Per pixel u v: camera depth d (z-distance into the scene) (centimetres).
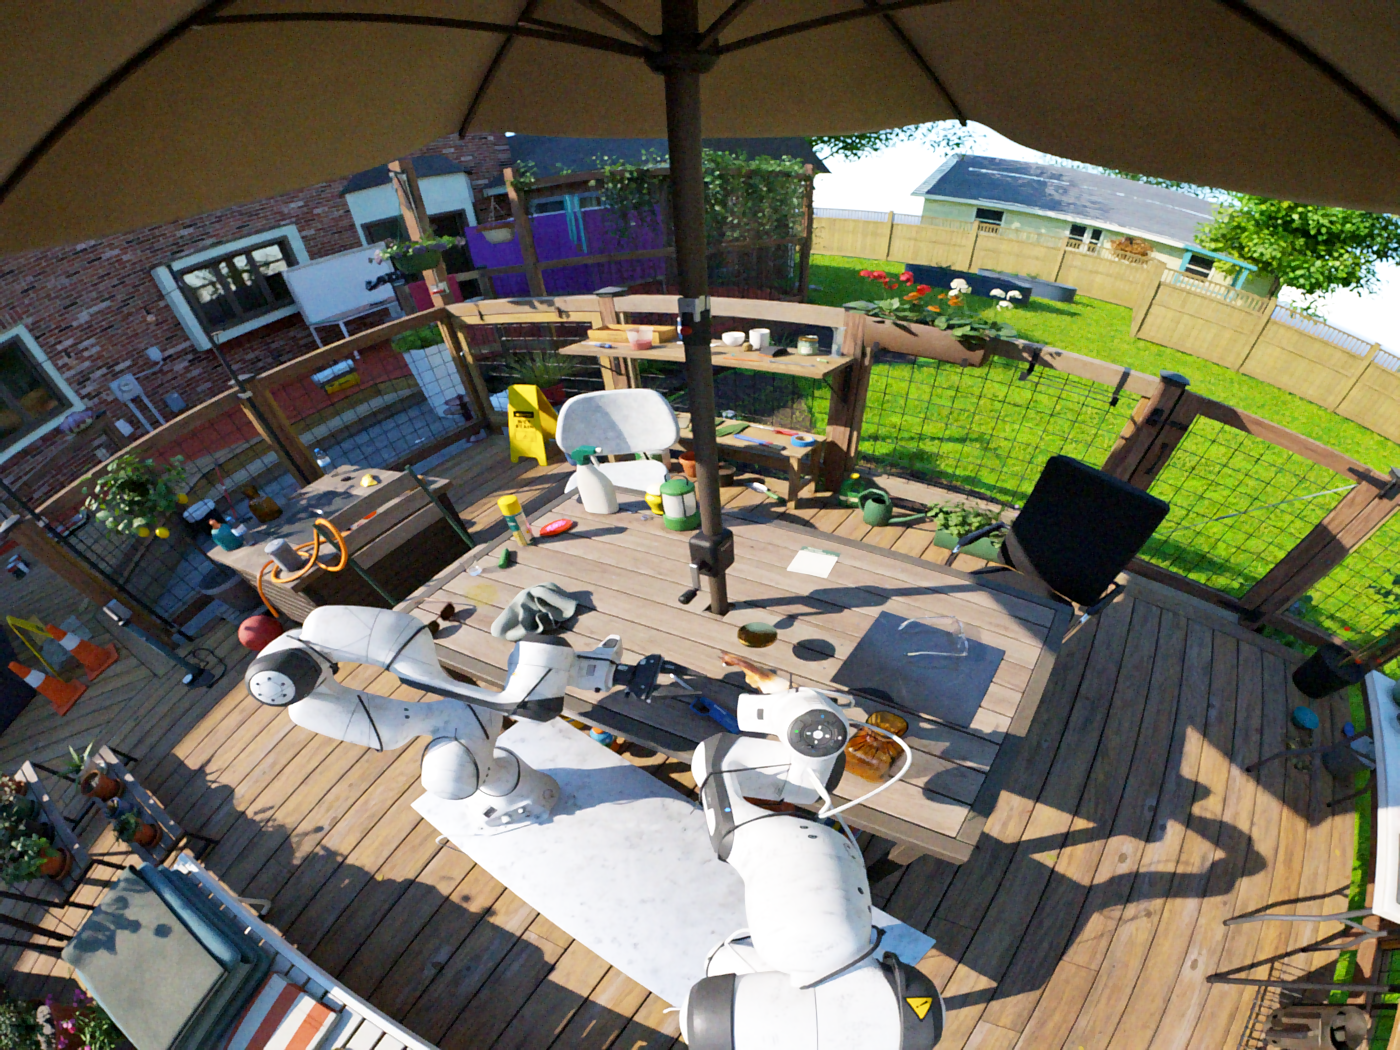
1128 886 164.5
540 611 126.3
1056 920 159.1
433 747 88.1
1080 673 212.3
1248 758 191.6
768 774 69.4
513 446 288.3
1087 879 166.2
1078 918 159.4
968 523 238.0
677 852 117.3
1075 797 182.4
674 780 184.3
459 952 150.7
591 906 110.3
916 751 109.6
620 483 205.1
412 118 38.0
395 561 190.0
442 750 87.2
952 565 245.4
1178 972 147.6
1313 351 567.8
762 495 273.7
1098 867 168.6
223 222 260.2
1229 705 205.9
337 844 167.6
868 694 116.7
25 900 92.8
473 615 128.9
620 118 54.6
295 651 66.4
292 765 183.8
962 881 166.5
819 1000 40.7
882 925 109.2
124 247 196.3
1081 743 194.3
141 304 274.1
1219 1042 133.3
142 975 93.1
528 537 140.6
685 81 23.3
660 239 385.6
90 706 198.8
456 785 86.4
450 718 89.5
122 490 131.2
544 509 153.3
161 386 377.5
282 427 201.5
